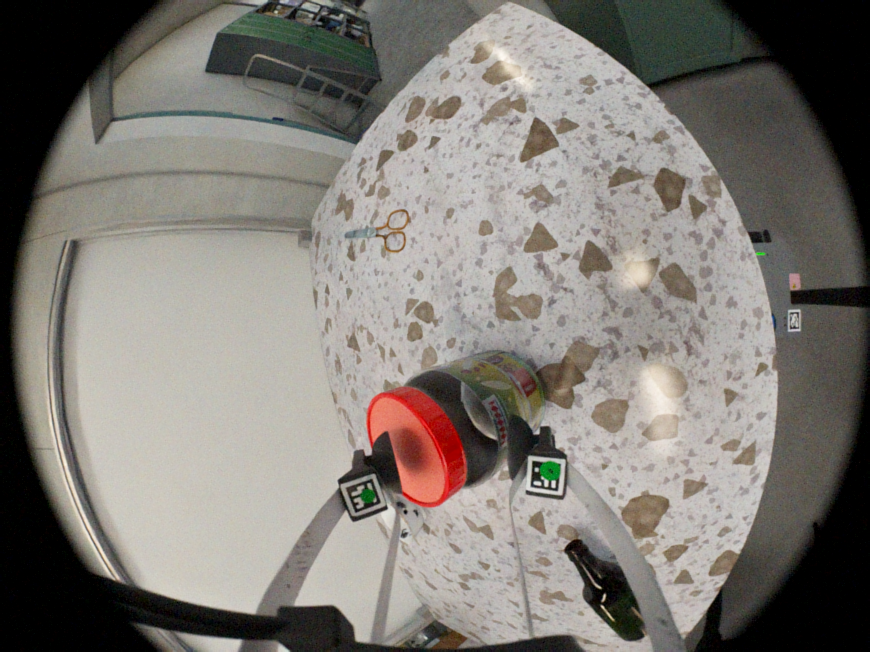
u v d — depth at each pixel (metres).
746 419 0.079
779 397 0.236
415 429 0.135
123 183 0.376
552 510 0.208
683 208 0.114
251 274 0.512
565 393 0.202
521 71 0.177
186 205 0.759
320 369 0.592
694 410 0.118
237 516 0.310
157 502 0.175
